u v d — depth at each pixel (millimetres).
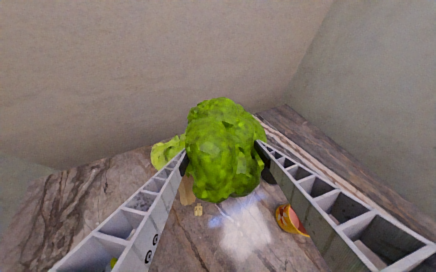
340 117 764
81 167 502
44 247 349
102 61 419
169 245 361
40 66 368
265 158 81
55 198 428
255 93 913
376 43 552
